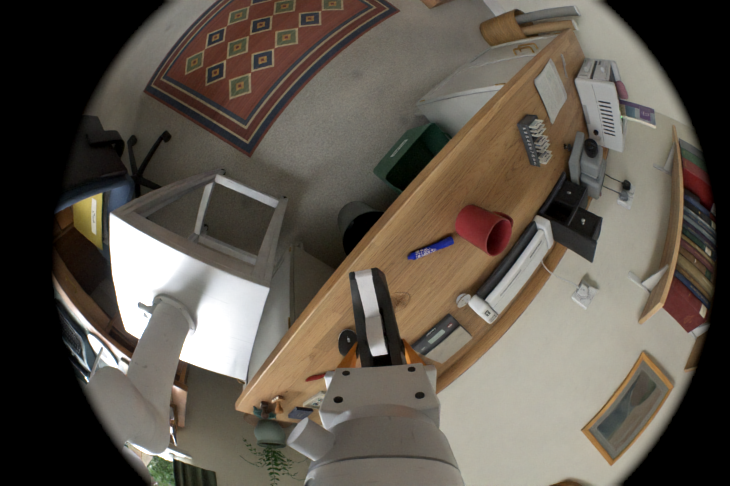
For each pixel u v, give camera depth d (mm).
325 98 816
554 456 273
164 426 92
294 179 951
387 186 1148
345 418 87
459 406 668
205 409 725
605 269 498
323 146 931
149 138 466
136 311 219
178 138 577
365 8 577
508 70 463
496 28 663
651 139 304
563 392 419
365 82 837
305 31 575
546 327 607
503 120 369
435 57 854
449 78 813
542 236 512
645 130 335
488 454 450
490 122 362
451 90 666
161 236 230
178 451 292
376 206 1179
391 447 58
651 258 316
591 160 396
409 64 844
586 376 383
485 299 551
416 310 522
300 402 558
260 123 754
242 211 909
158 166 572
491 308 558
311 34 597
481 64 654
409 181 1176
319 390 553
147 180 509
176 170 645
